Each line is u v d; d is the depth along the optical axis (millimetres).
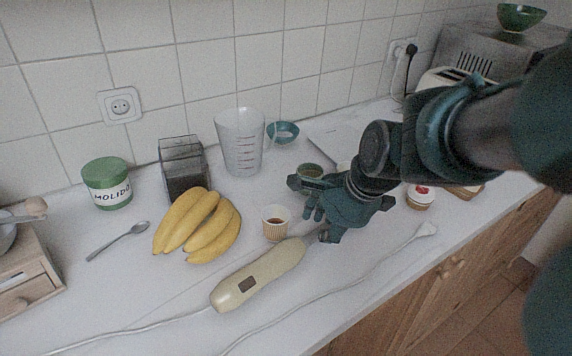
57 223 724
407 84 1406
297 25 945
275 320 580
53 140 741
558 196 1459
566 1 1333
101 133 793
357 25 1074
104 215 751
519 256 1810
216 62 864
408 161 333
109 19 682
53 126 726
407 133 339
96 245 686
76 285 613
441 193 890
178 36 777
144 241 702
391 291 656
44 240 687
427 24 1272
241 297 576
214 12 795
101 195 732
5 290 537
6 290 537
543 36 1186
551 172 158
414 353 1450
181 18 760
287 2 890
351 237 748
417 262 705
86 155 800
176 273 646
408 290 833
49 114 710
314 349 573
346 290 641
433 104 290
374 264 694
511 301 1683
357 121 1172
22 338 534
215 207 768
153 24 733
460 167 275
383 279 666
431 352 1458
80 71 701
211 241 659
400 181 464
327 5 968
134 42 730
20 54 630
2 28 597
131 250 682
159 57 777
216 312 590
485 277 1494
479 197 887
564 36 1205
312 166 852
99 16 669
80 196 794
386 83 1320
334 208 516
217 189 845
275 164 943
